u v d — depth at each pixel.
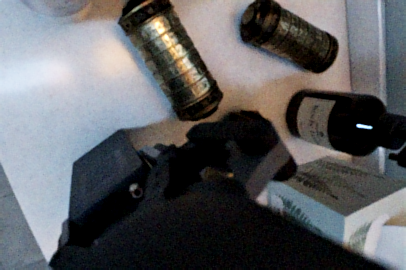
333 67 0.362
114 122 0.259
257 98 0.320
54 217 0.253
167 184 0.104
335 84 0.370
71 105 0.240
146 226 0.052
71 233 0.143
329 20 0.343
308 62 0.298
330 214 0.257
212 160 0.147
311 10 0.328
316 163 0.367
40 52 0.220
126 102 0.260
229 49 0.293
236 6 0.286
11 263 0.941
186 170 0.146
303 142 0.365
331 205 0.261
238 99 0.310
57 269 0.102
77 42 0.231
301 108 0.316
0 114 0.217
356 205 0.255
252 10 0.260
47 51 0.223
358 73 0.365
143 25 0.212
